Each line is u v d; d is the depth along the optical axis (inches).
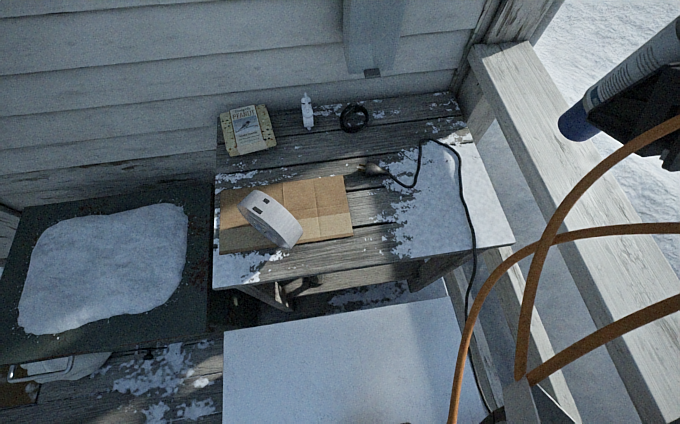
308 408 19.11
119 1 19.80
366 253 23.93
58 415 44.52
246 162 27.57
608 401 30.77
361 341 20.80
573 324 34.31
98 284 29.09
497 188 44.58
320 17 22.97
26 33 20.86
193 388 46.08
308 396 19.39
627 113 10.45
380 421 18.84
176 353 48.08
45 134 29.28
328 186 26.33
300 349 20.56
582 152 21.55
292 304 49.36
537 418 6.45
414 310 21.69
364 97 31.36
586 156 21.41
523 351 8.02
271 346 20.63
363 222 25.07
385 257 23.80
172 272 30.25
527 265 39.53
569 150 21.62
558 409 7.66
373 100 30.88
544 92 24.04
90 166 35.09
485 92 25.54
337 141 28.64
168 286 29.75
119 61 23.51
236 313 38.94
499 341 41.59
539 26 27.16
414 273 45.33
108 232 31.46
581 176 20.69
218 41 23.35
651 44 9.56
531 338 26.97
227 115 26.70
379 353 20.48
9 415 44.48
